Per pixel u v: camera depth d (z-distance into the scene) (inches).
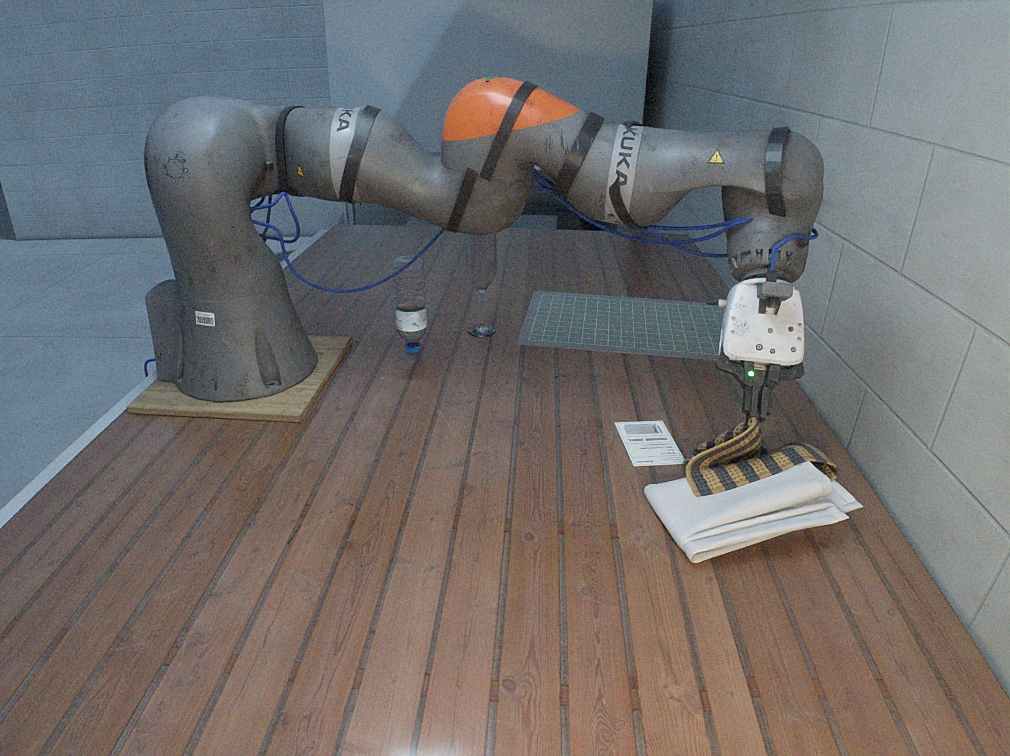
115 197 185.33
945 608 25.02
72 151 178.54
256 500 31.10
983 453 30.44
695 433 37.23
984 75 29.90
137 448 34.80
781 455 30.66
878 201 40.57
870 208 41.59
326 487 32.19
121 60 166.63
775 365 30.61
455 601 25.68
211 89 170.81
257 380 38.79
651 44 111.72
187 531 28.89
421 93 100.27
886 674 22.28
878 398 40.54
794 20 52.67
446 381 42.56
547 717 21.05
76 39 163.58
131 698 20.92
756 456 33.82
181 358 39.84
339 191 34.98
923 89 35.20
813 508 28.43
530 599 25.84
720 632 24.31
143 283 153.21
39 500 30.34
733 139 30.15
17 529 28.32
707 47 78.28
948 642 23.44
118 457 33.96
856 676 22.27
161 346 39.93
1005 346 29.05
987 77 29.69
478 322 51.58
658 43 106.09
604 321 51.91
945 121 33.32
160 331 39.57
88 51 165.22
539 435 36.86
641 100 100.49
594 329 50.42
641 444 36.10
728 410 39.64
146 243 185.45
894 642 23.59
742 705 21.38
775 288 28.96
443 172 35.07
